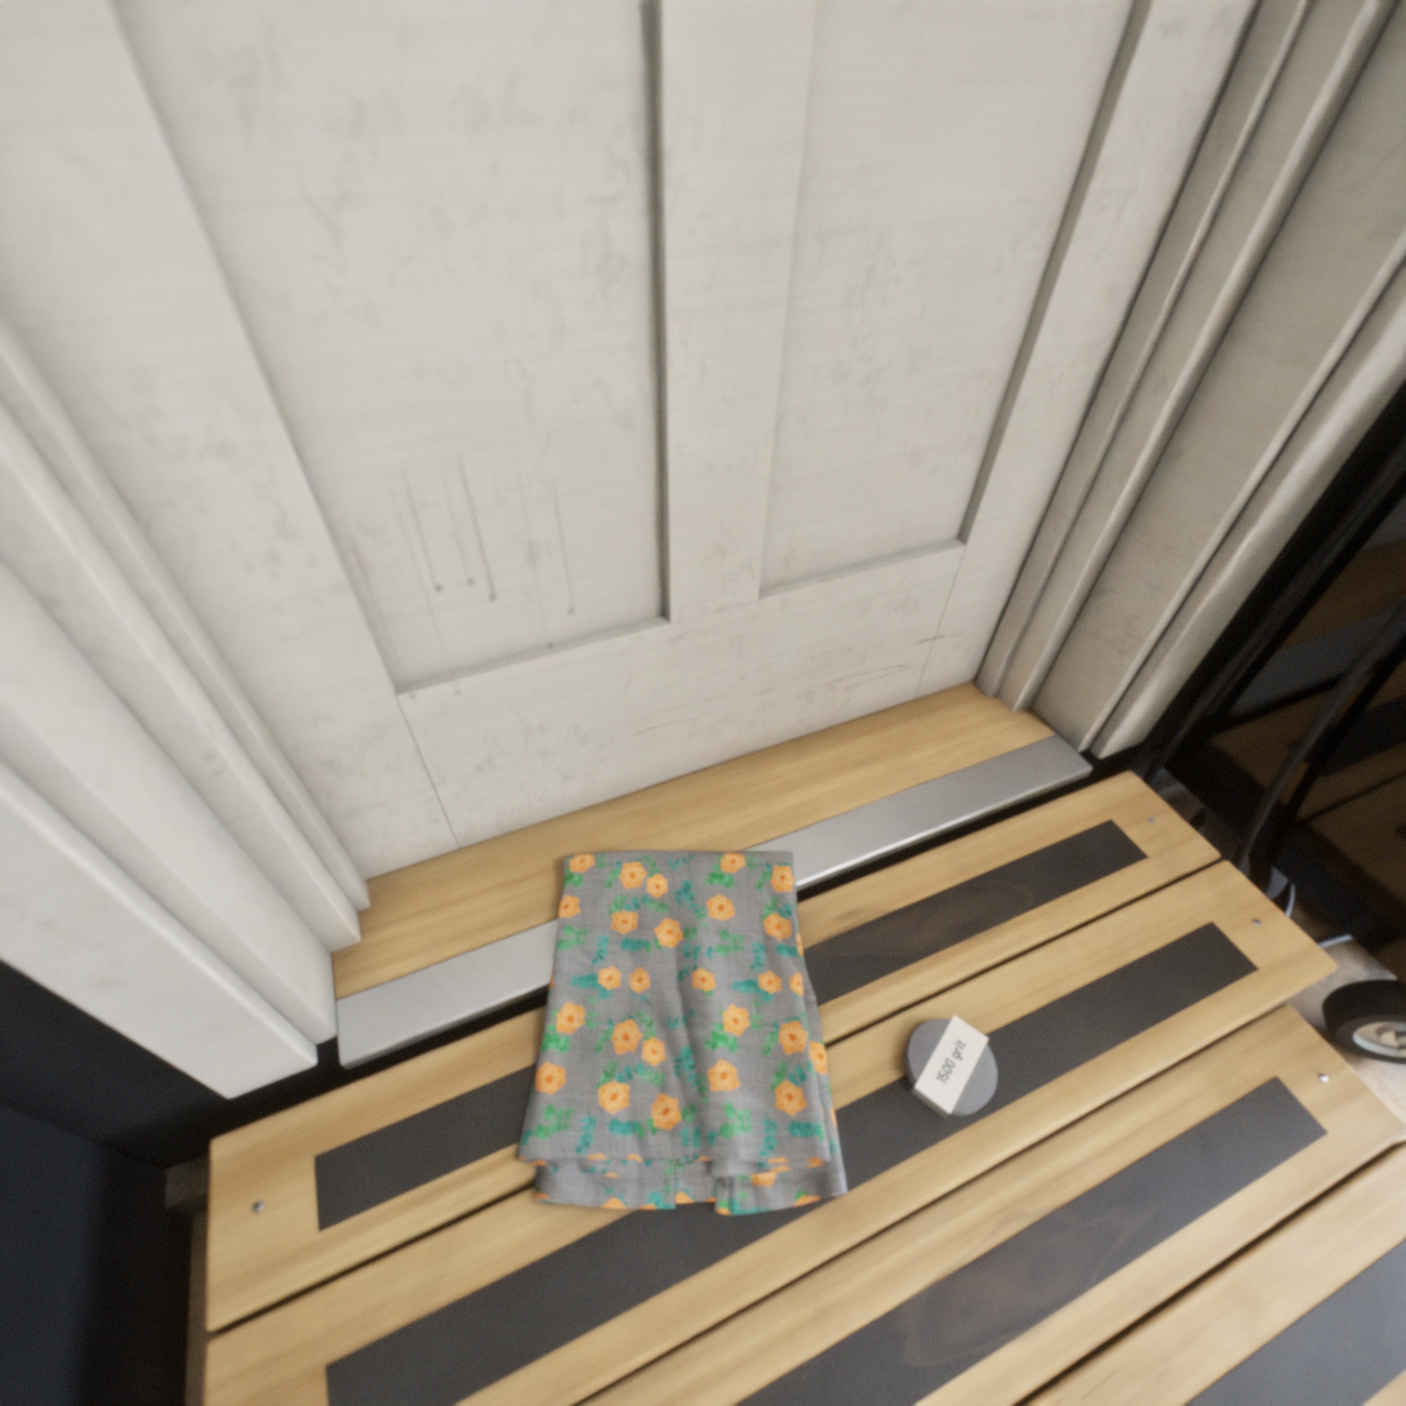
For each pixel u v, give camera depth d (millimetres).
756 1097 607
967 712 910
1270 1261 615
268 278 383
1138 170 530
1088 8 454
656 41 377
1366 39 459
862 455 629
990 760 855
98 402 380
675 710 744
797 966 679
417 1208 561
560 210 415
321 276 392
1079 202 534
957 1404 552
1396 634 643
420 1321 514
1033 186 521
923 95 450
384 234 390
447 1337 509
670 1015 652
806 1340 577
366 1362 499
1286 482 597
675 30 370
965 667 915
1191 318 585
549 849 765
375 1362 499
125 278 351
